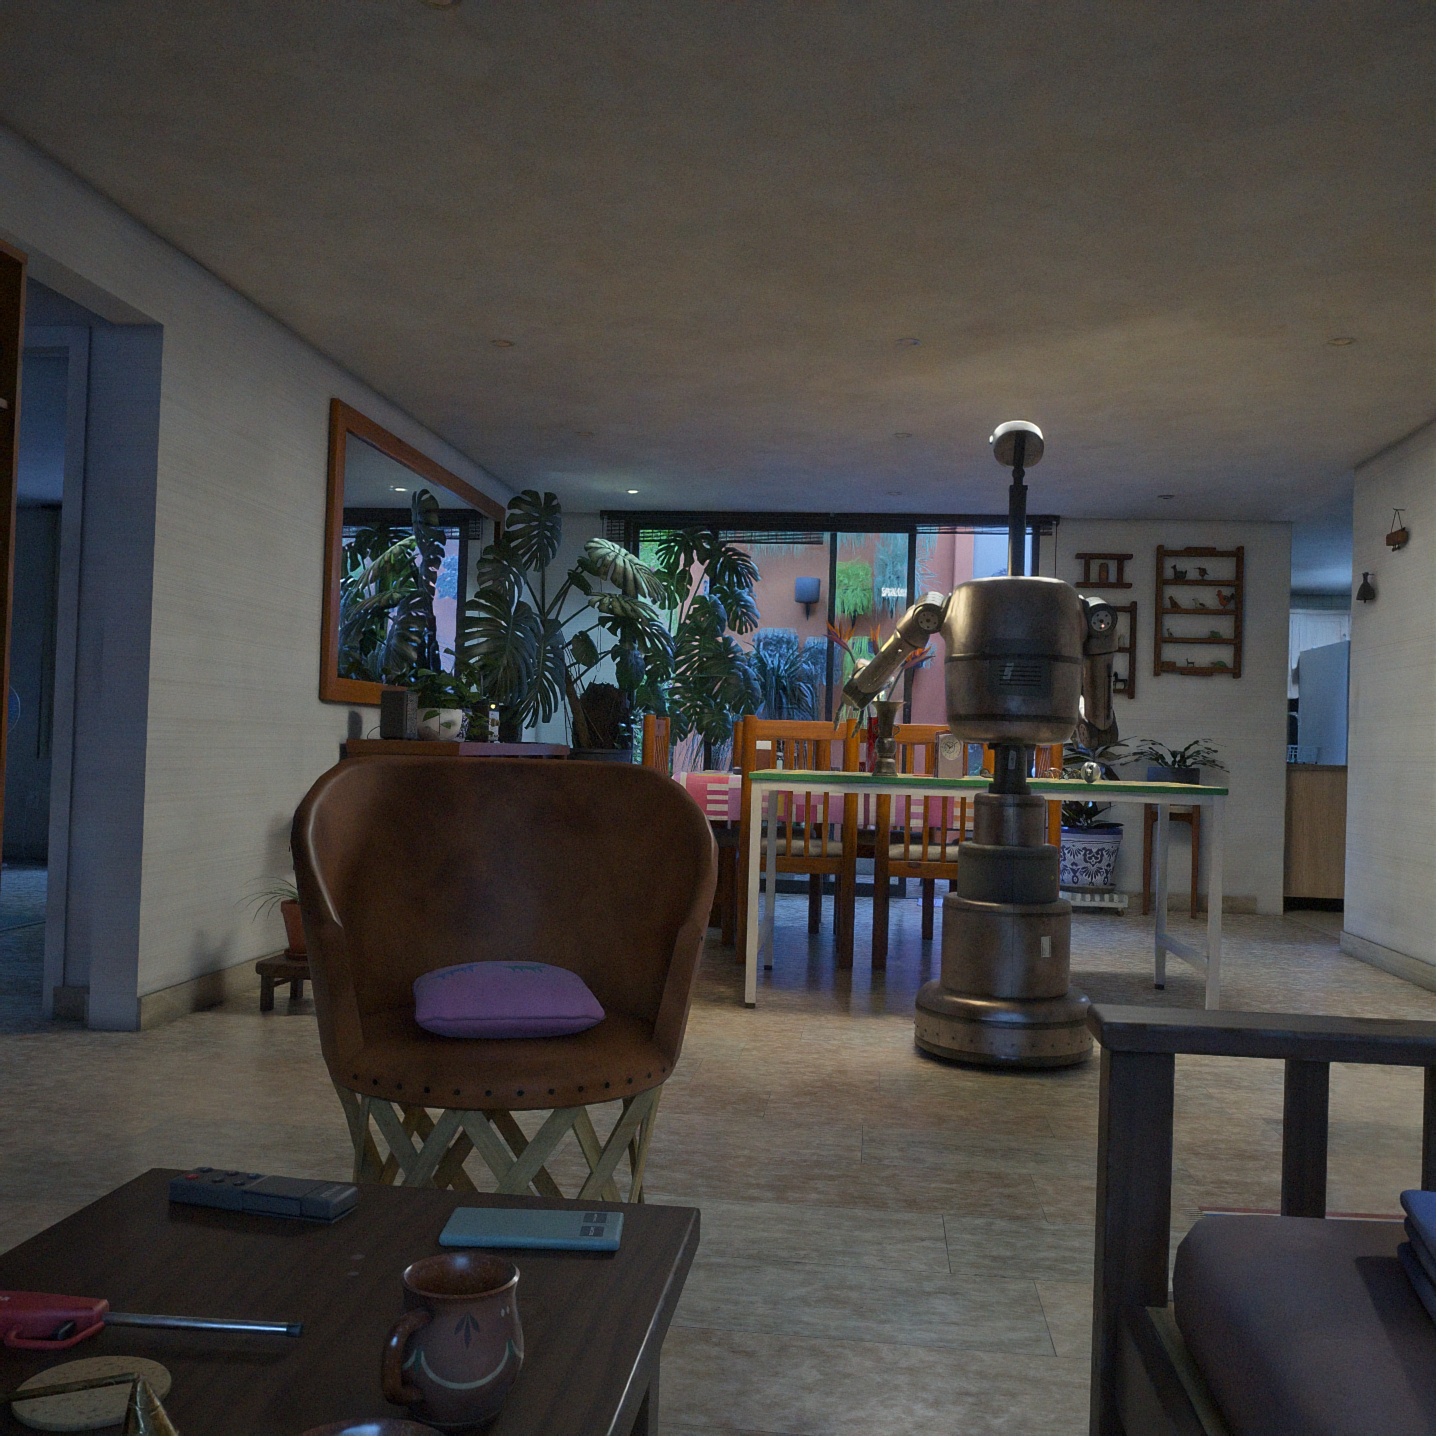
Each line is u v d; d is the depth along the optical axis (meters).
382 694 5.528
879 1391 1.902
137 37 2.861
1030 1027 3.826
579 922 2.519
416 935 2.450
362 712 5.725
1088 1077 3.822
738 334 4.807
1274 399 5.429
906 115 3.111
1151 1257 1.481
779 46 2.822
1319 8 2.609
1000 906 3.914
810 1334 2.081
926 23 2.714
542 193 3.621
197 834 4.355
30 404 6.174
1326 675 10.070
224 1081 3.476
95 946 4.040
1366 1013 4.945
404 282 4.365
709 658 8.233
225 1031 4.057
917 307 4.453
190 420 4.232
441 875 2.503
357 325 4.839
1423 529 5.754
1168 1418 1.228
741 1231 2.518
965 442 6.357
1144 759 8.209
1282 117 3.057
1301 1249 1.287
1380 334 4.567
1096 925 7.327
